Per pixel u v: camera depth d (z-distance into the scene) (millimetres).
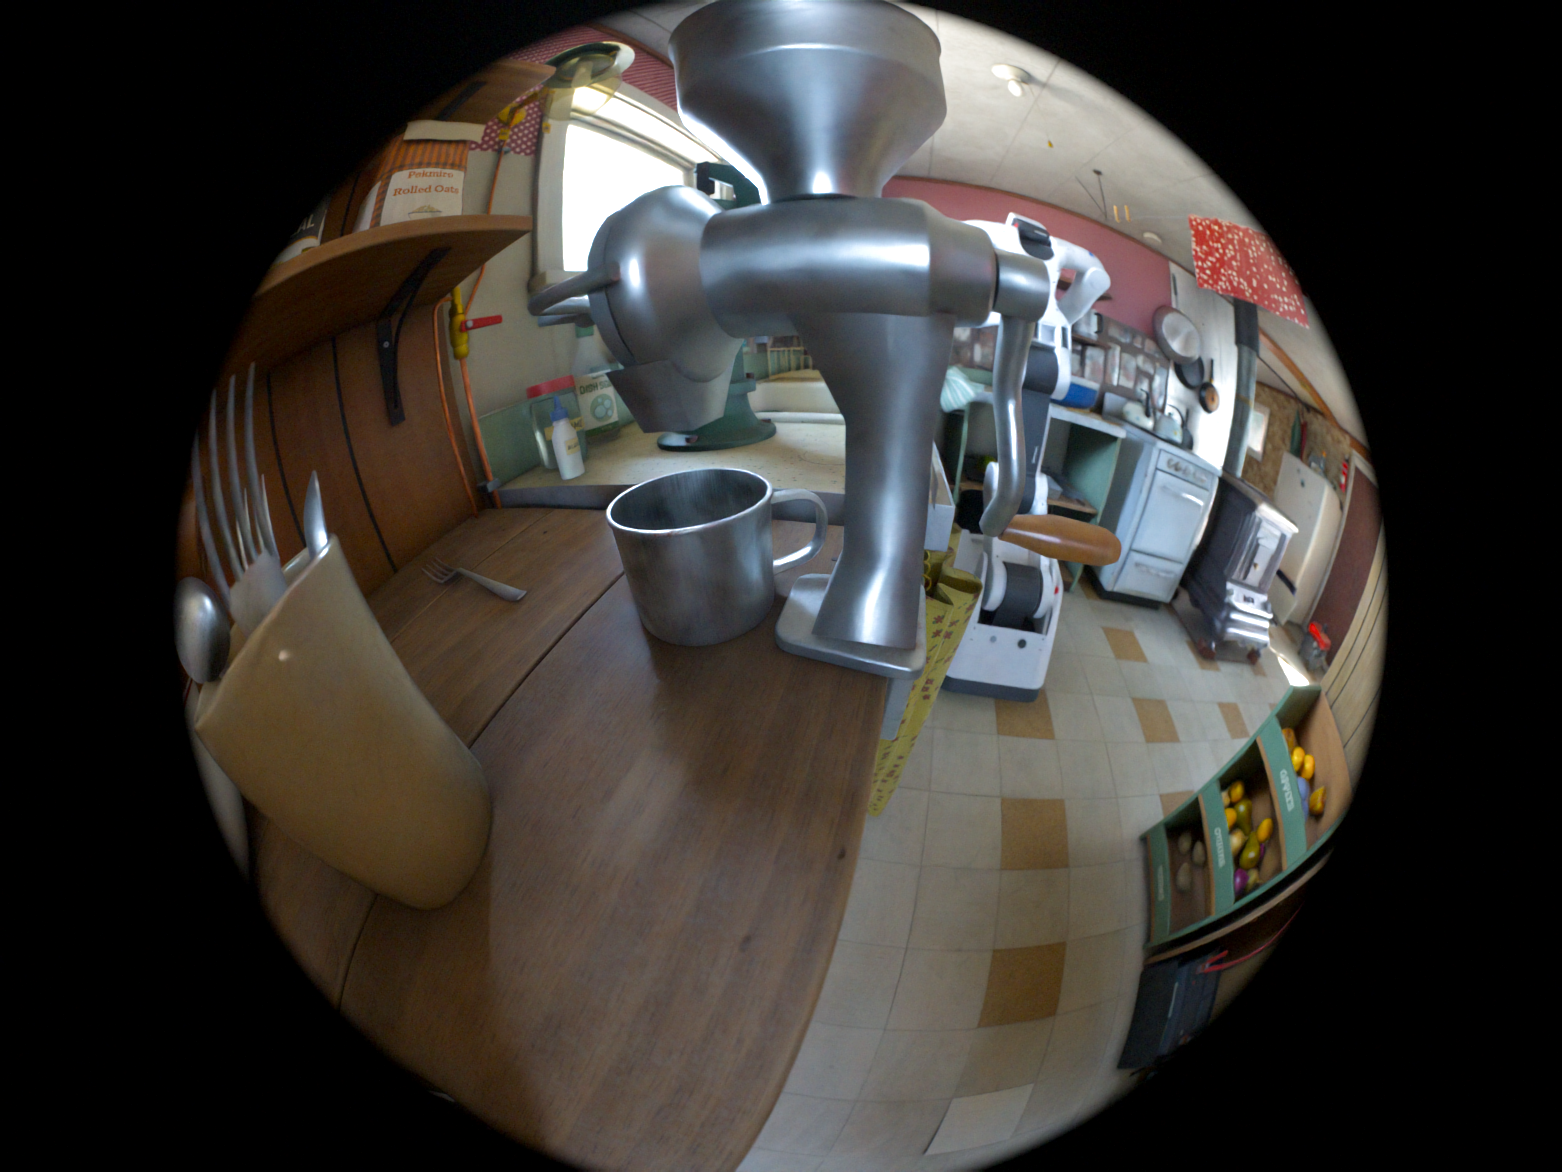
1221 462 1155
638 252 82
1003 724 1083
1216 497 1038
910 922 644
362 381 189
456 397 340
